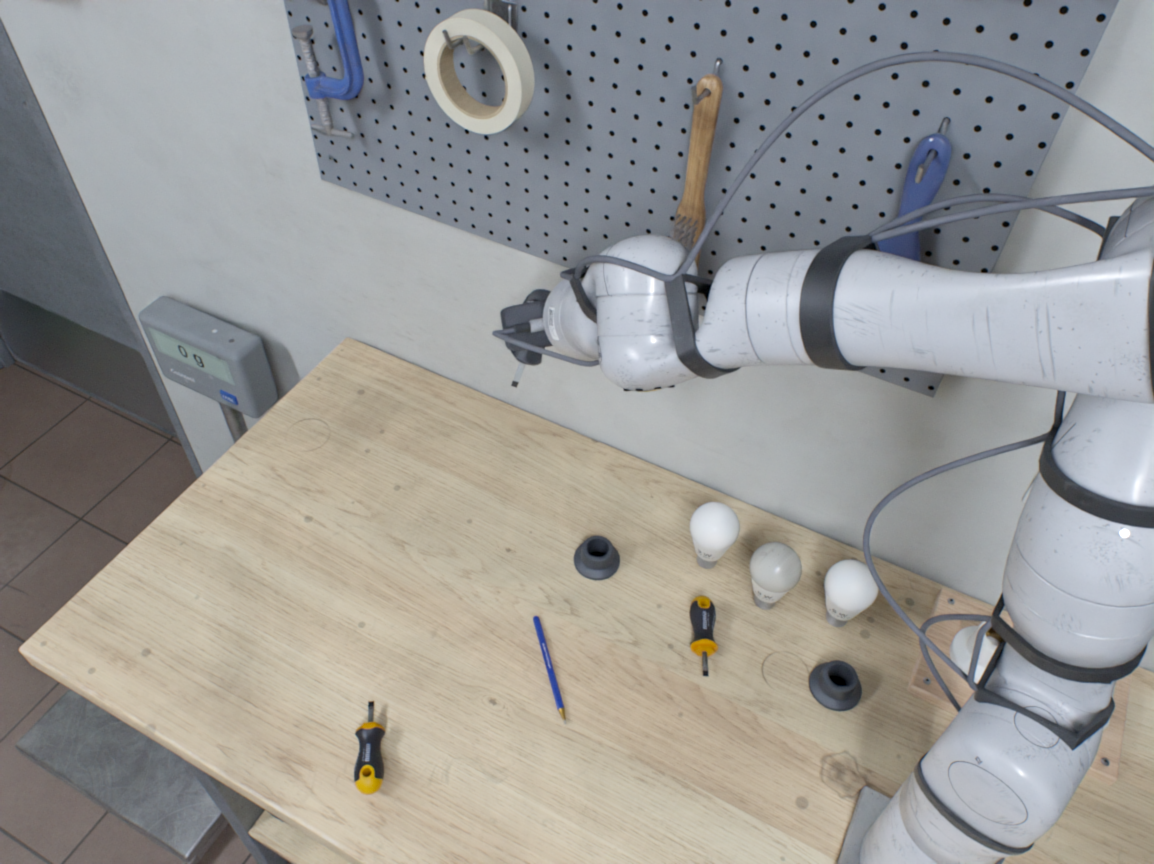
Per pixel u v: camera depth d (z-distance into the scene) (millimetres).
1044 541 554
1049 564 554
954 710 1047
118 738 1855
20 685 2011
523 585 1154
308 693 1054
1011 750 672
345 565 1168
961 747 695
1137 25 685
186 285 1598
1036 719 684
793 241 921
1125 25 688
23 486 2367
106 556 2232
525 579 1160
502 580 1158
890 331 499
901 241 837
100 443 2467
